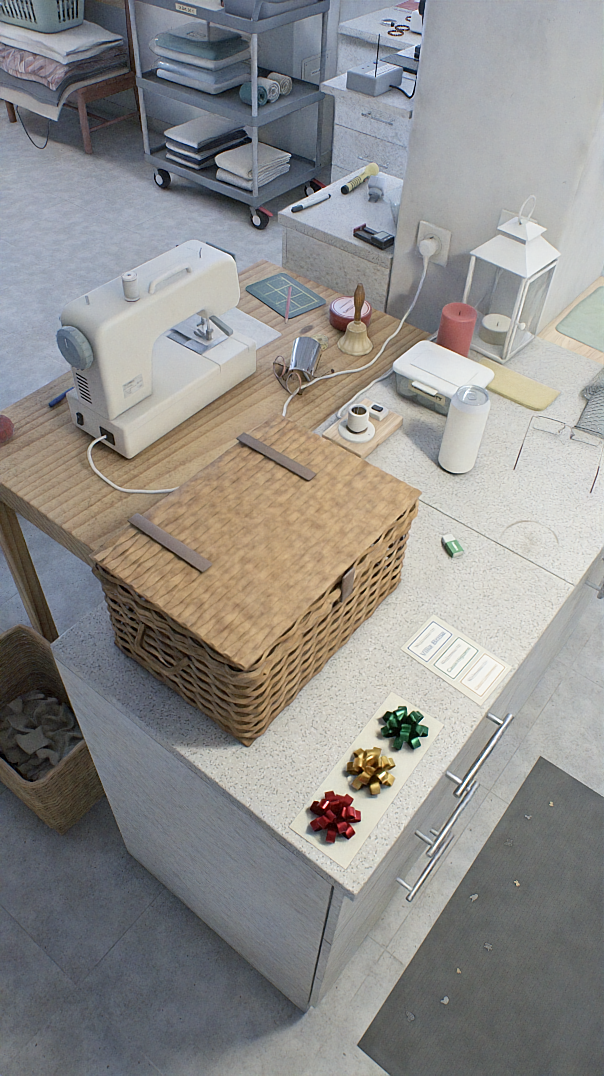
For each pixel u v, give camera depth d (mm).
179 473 1496
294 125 3869
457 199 1679
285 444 1114
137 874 1713
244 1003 1554
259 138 4024
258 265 2030
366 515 1029
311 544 991
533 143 1507
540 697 2056
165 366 1577
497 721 1143
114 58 4054
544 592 1208
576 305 1868
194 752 1007
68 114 4581
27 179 3981
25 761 1759
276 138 3956
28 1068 1464
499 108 1508
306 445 1117
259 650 881
